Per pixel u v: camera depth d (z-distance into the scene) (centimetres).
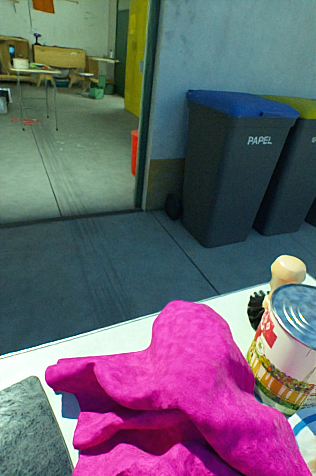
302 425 31.7
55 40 679.9
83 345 38.9
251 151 163.0
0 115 414.5
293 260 40.4
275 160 175.3
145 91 185.2
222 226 186.5
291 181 192.1
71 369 30.6
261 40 192.4
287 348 30.3
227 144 154.5
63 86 686.2
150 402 26.5
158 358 32.4
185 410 24.3
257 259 188.7
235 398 27.8
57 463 27.2
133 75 496.9
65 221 201.3
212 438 24.5
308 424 32.0
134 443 28.5
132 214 219.3
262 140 161.8
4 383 33.4
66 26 674.9
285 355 30.7
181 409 24.4
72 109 497.1
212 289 159.7
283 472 25.9
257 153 165.8
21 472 26.7
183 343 31.7
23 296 140.3
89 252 174.5
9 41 638.8
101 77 605.2
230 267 178.2
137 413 28.1
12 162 275.8
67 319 132.0
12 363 35.5
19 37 616.9
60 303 139.3
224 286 162.9
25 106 478.4
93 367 30.4
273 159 174.1
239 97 159.3
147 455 27.2
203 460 25.1
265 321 33.6
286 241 211.9
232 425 24.9
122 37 627.7
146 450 28.0
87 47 715.1
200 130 171.9
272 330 31.9
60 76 723.5
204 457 25.2
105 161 307.4
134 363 37.1
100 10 686.4
